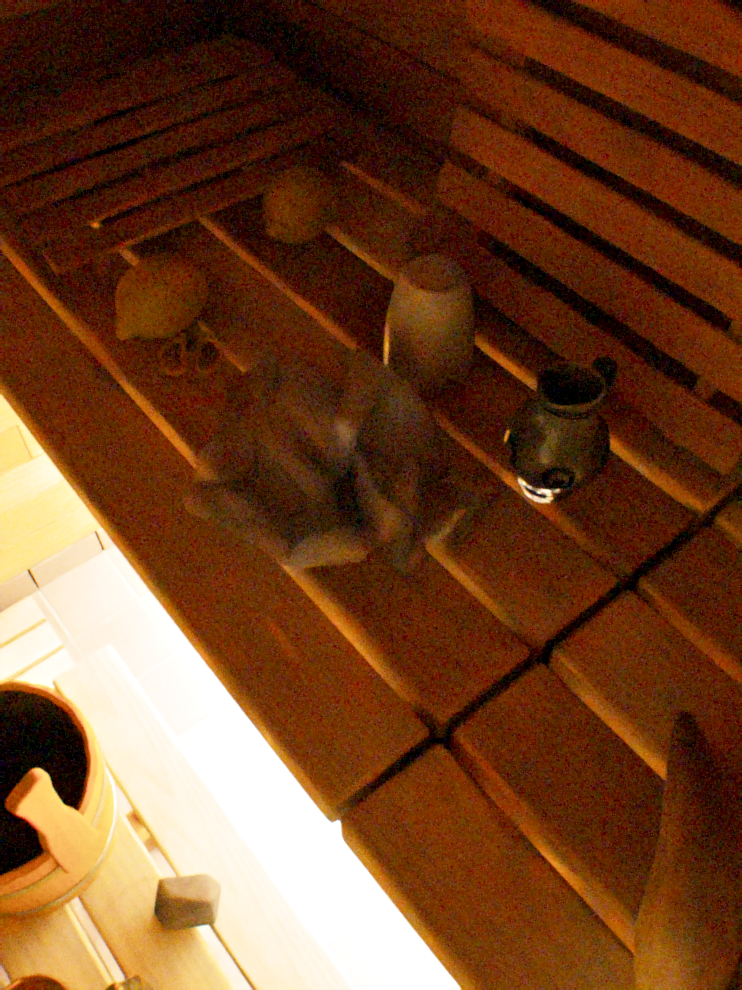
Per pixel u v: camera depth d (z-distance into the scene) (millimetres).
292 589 664
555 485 666
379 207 981
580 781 572
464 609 654
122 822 1013
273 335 844
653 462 746
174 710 1615
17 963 916
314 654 630
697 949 460
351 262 917
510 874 534
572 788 569
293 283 895
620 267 746
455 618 649
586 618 677
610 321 861
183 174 943
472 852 543
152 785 1042
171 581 668
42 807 763
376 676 619
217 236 973
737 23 558
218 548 687
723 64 582
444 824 554
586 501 719
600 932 513
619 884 530
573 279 780
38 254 925
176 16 1208
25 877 823
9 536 1635
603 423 663
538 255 801
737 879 483
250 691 611
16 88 1129
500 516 709
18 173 906
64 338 841
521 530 700
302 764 579
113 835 974
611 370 686
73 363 819
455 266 750
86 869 927
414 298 733
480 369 816
